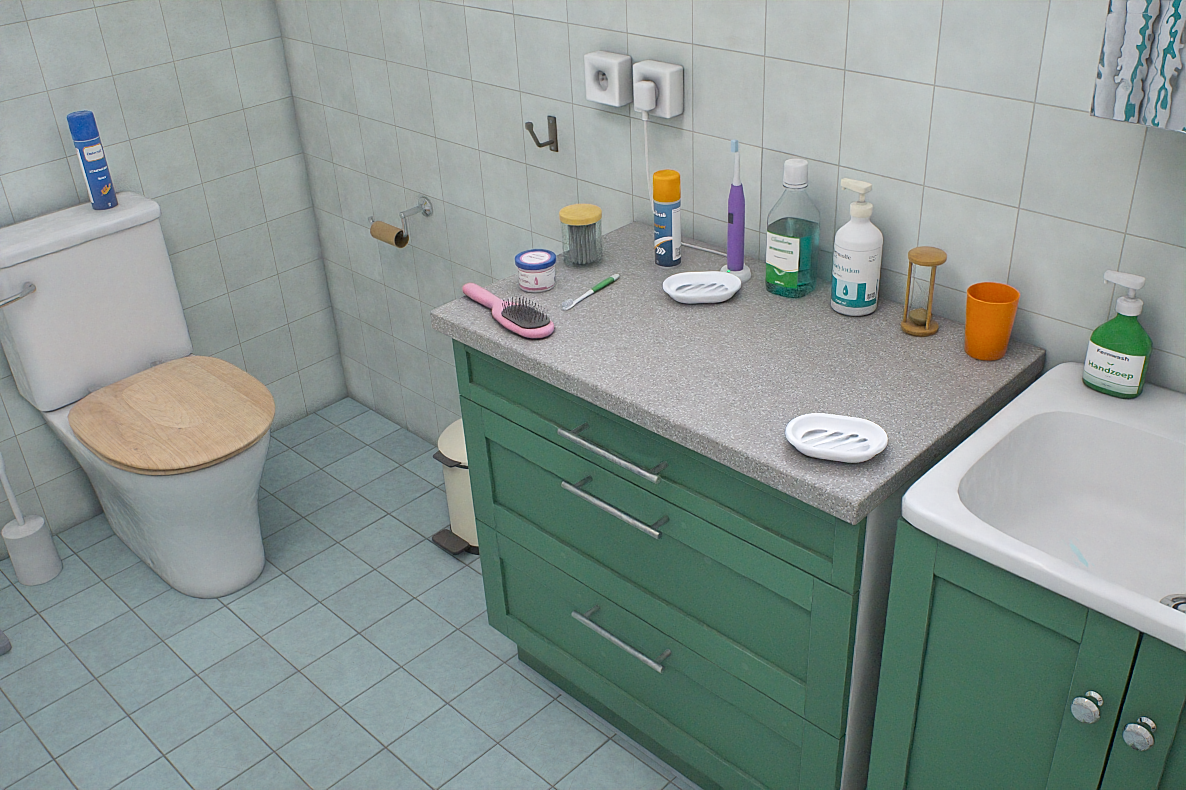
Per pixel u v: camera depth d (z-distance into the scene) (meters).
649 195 1.987
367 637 2.390
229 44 2.669
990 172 1.564
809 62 1.704
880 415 1.476
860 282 1.693
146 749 2.144
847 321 1.714
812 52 1.693
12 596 2.564
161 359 2.618
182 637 2.417
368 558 2.626
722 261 1.932
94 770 2.104
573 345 1.689
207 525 2.383
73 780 2.085
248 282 2.923
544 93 2.158
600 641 1.924
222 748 2.138
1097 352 1.477
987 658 1.328
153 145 2.617
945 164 1.609
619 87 1.958
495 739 2.127
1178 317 1.456
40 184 2.460
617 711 1.963
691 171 1.967
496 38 2.193
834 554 1.415
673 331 1.713
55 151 2.460
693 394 1.546
